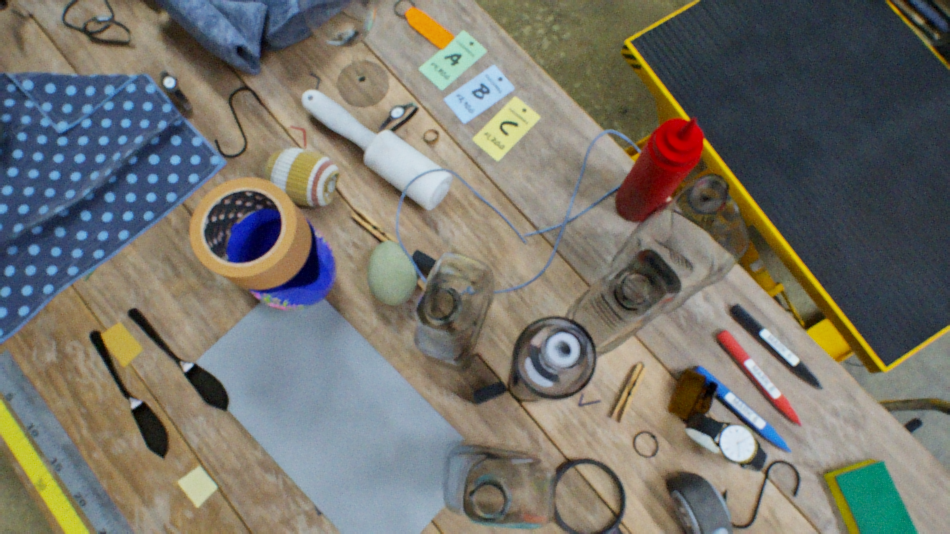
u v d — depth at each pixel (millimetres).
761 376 695
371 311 728
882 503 654
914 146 1050
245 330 718
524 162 777
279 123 789
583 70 1806
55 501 674
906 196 1028
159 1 750
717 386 685
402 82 806
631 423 696
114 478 681
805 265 997
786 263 1029
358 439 687
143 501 675
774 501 676
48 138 782
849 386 708
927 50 1096
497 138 784
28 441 690
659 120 1219
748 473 683
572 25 1844
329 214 759
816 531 670
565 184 770
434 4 835
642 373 701
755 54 1095
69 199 756
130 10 830
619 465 685
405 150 727
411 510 668
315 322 720
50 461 683
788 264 1026
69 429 694
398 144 729
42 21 825
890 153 1047
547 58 1816
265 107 806
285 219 569
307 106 761
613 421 697
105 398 702
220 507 673
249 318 721
